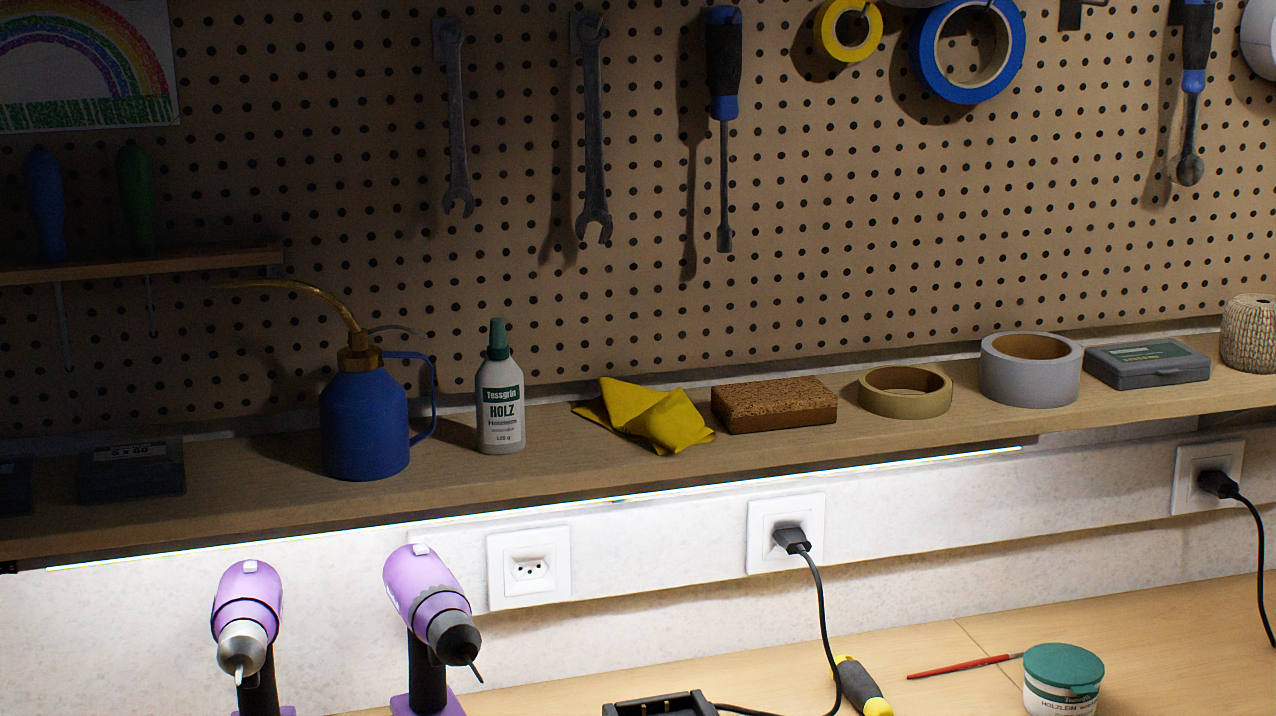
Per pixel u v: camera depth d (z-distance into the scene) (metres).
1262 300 1.602
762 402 1.449
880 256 1.549
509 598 1.559
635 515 1.576
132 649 1.501
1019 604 1.784
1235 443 1.750
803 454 1.431
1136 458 1.728
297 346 1.414
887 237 1.544
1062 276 1.616
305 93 1.340
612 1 1.387
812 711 1.578
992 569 1.756
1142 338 1.706
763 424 1.451
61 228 1.292
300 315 1.405
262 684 1.399
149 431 1.433
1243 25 1.557
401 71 1.357
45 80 1.277
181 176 1.335
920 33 1.441
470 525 1.539
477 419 1.401
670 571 1.610
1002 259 1.589
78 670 1.493
